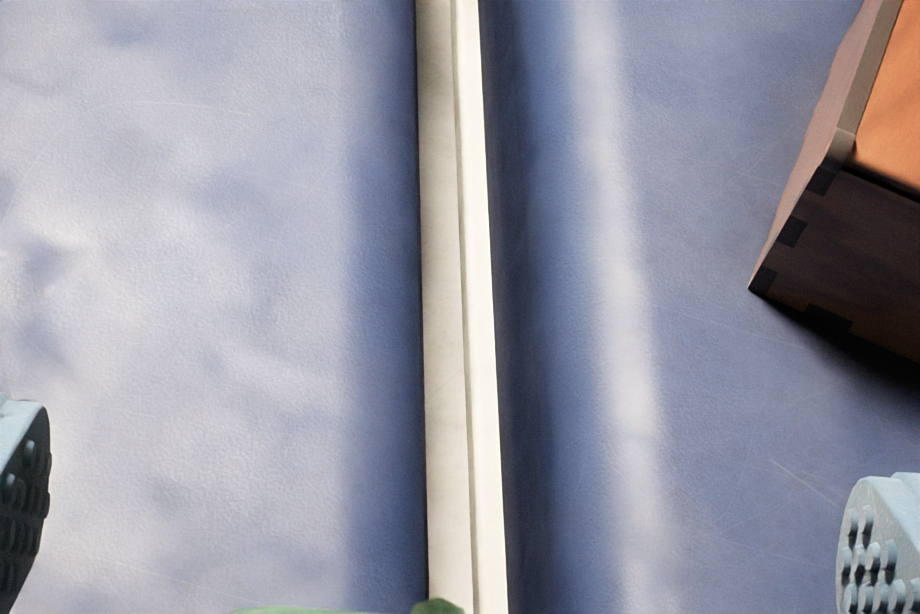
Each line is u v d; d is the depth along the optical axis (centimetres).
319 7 63.2
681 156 62.4
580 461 56.3
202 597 49.8
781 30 66.9
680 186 61.6
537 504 58.5
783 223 57.0
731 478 55.3
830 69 66.0
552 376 59.1
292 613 5.8
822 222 55.9
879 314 58.1
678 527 54.0
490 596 65.9
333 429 53.6
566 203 61.9
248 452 52.6
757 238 61.0
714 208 61.4
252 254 56.7
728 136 63.4
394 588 51.8
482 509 67.9
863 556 17.0
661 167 62.0
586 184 61.8
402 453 54.8
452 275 79.4
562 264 60.7
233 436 52.8
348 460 53.3
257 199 57.9
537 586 57.6
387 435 54.4
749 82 65.1
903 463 56.8
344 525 52.0
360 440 53.8
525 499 60.4
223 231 57.0
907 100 55.1
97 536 50.2
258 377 54.1
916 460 57.0
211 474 52.0
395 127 61.9
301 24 62.6
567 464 56.7
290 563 50.9
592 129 63.0
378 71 62.6
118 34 60.8
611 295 58.9
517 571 60.8
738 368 57.7
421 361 58.6
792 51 66.4
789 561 54.0
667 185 61.6
